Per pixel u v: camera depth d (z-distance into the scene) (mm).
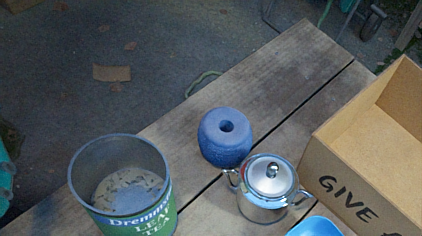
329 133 562
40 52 1494
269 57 687
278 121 635
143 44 1629
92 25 1604
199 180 558
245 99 636
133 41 1622
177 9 1754
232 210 552
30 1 1546
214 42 1728
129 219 390
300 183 595
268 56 687
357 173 482
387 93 663
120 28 1633
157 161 443
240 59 1725
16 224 475
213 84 633
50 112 1405
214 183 562
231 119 535
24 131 1353
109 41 1593
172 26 1706
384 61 1952
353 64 732
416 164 665
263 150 605
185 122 591
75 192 373
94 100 1468
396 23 2098
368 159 644
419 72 595
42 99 1418
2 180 386
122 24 1644
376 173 636
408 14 2156
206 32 1741
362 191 499
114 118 1458
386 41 2018
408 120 673
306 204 585
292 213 573
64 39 1544
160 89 1559
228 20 1803
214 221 539
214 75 1654
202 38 1721
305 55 710
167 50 1647
